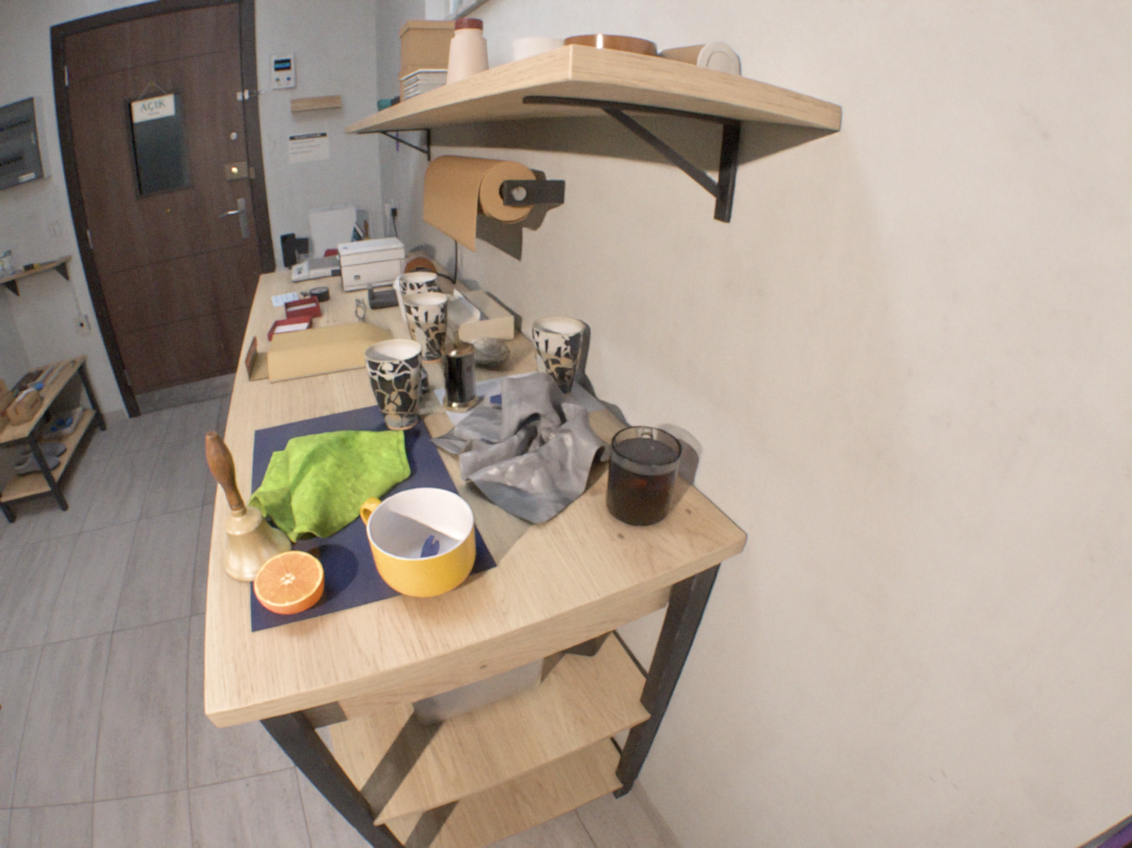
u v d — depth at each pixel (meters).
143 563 1.545
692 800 0.805
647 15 0.516
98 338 2.150
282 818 0.911
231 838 0.837
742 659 0.624
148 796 0.863
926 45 0.261
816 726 0.506
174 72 1.757
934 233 0.310
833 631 0.474
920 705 0.374
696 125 0.507
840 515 0.450
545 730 0.765
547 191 0.787
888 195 0.336
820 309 0.429
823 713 0.495
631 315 0.714
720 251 0.529
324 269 1.482
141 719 1.043
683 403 0.649
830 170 0.378
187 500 1.875
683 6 0.462
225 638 0.415
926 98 0.279
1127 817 0.168
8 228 1.639
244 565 0.477
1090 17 0.149
